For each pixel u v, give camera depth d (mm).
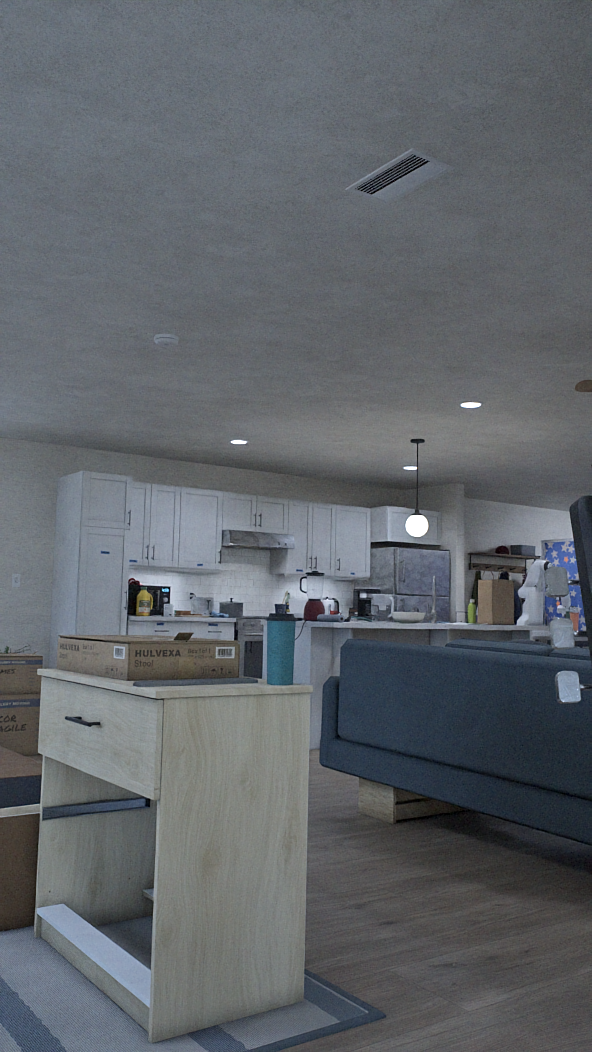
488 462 8496
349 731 4351
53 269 3907
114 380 5777
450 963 2519
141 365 5408
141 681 2182
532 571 8834
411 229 3418
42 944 2575
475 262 3721
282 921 2220
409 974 2435
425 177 3002
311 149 2847
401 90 2516
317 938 2689
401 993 2311
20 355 5254
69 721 2494
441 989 2342
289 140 2796
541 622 7662
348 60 2385
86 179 3081
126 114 2670
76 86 2533
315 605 6639
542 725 3411
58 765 2699
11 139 2829
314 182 3064
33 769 3731
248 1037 2041
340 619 6313
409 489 10429
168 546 8303
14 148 2884
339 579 9826
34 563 7892
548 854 3712
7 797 3542
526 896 3143
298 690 2284
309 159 2910
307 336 4767
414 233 3453
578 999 2300
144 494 8199
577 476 9200
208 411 6609
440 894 3143
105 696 2308
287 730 2268
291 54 2365
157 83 2510
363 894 3123
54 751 2570
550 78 2444
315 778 5305
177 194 3176
